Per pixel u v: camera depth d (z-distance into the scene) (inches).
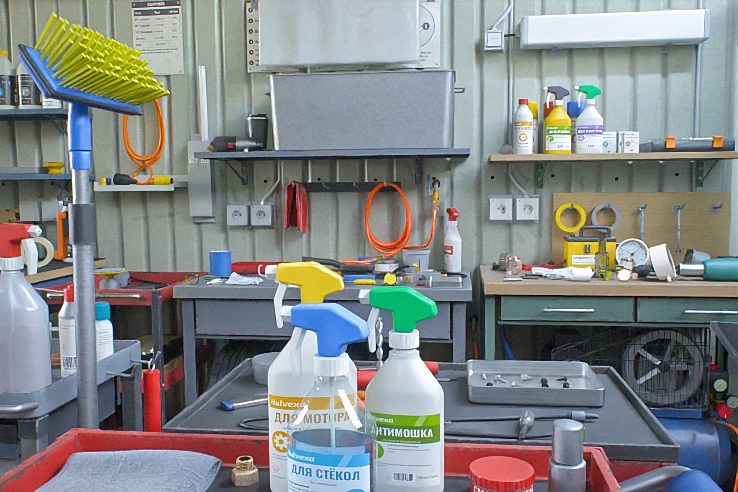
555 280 90.00
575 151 100.06
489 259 109.05
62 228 40.99
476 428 39.01
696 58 103.13
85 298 40.95
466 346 110.69
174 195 114.43
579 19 100.70
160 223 115.09
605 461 32.89
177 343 104.97
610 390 46.02
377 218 110.63
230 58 111.25
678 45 102.93
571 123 102.11
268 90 110.95
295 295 91.07
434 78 95.43
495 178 107.85
